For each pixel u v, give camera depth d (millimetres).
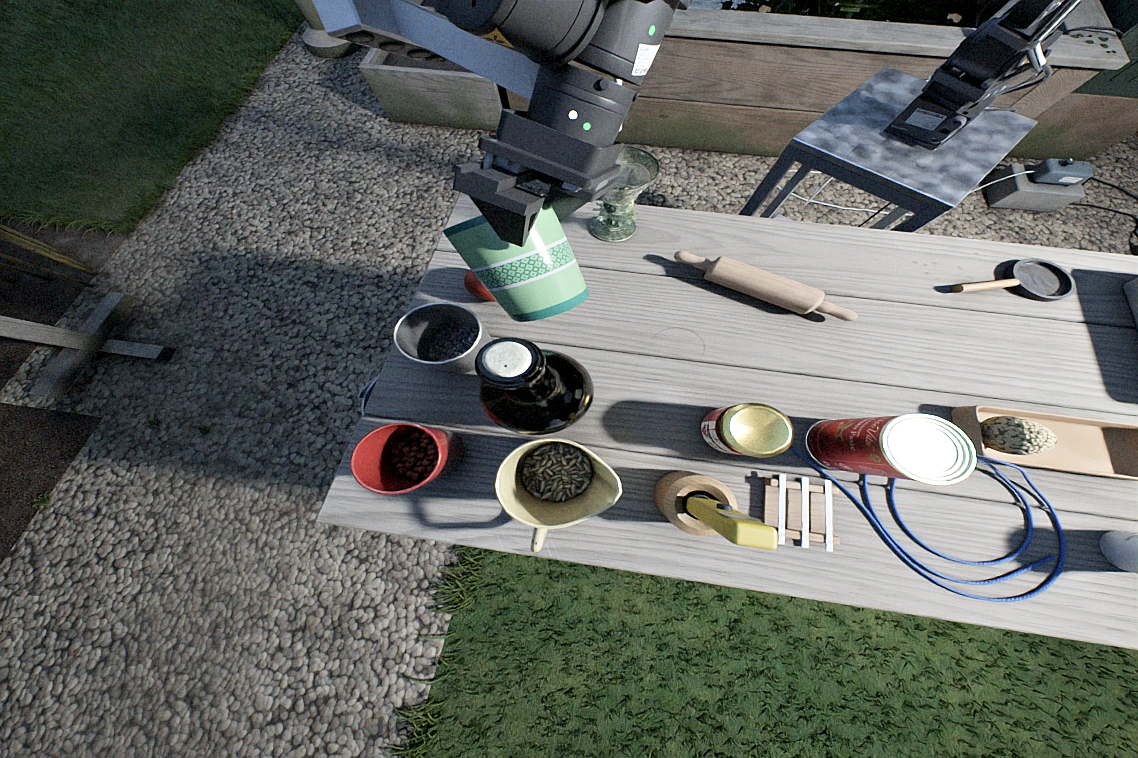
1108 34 1108
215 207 1502
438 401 427
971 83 529
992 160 622
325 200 1513
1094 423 398
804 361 443
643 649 963
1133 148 1600
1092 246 1415
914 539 373
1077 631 345
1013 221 1460
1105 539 369
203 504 1093
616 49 180
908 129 626
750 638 971
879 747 891
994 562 362
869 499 384
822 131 649
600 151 204
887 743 881
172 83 1785
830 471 397
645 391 430
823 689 932
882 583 359
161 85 1769
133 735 903
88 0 2013
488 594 1009
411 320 391
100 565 1036
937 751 886
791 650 961
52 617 992
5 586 1018
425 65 1504
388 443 371
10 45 1888
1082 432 408
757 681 938
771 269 490
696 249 502
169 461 1138
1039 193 1384
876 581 360
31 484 1116
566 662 943
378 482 332
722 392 429
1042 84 1166
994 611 351
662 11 174
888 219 940
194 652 962
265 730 905
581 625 983
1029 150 1538
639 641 970
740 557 368
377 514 384
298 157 1601
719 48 1189
